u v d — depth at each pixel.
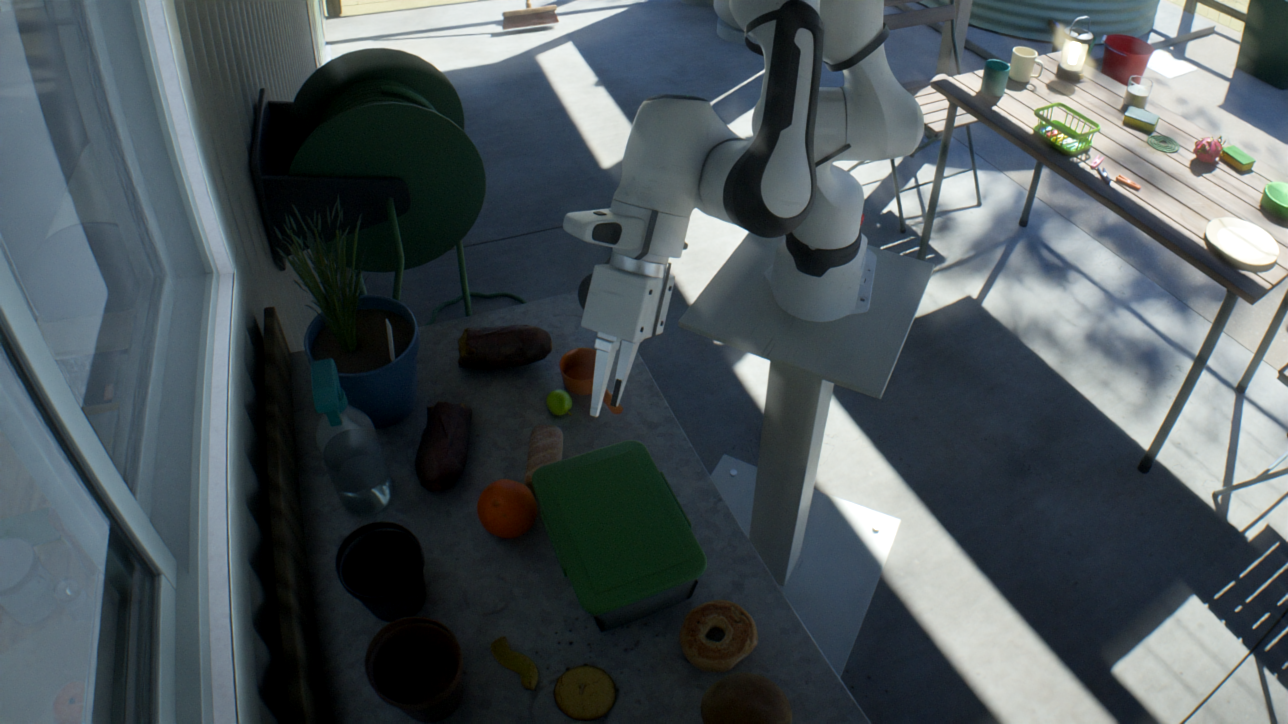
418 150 1.357
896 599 1.532
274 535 0.678
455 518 0.840
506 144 3.239
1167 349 2.329
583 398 1.060
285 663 0.550
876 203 3.076
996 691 1.310
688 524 0.793
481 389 1.048
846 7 1.092
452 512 0.848
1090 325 2.446
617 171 3.140
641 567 0.732
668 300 0.854
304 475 0.850
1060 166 2.051
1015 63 2.521
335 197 1.277
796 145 0.816
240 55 1.262
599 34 4.373
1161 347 2.339
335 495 0.833
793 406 1.321
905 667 1.370
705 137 0.858
